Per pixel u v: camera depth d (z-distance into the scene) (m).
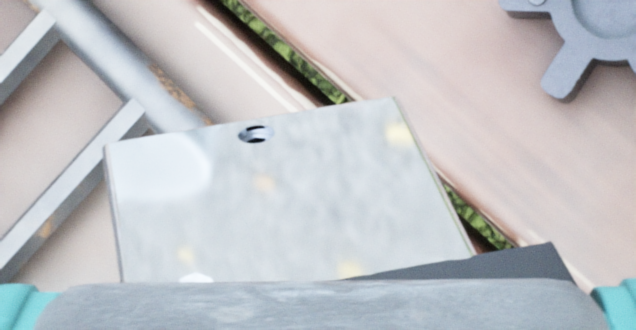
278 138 0.221
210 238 0.201
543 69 0.377
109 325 0.087
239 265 0.195
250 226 0.202
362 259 0.194
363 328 0.086
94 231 0.403
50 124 0.409
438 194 0.205
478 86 0.381
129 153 0.221
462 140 0.380
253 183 0.211
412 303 0.089
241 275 0.193
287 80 0.397
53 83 0.409
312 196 0.207
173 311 0.088
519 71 0.378
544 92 0.376
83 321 0.087
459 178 0.381
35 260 0.407
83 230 0.404
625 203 0.369
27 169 0.409
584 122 0.373
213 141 0.222
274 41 1.184
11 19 0.414
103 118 0.405
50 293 0.181
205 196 0.209
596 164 0.372
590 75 0.374
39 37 0.399
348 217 0.202
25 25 0.413
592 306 0.090
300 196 0.207
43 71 0.410
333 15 0.391
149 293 0.091
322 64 0.392
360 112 0.225
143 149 0.221
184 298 0.090
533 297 0.090
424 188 0.206
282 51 1.181
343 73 0.390
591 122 0.373
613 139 0.371
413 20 0.386
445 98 0.382
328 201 0.206
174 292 0.091
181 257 0.197
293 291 0.091
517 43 0.379
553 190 0.374
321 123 0.223
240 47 0.399
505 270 0.178
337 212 0.203
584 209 0.372
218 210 0.206
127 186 0.213
